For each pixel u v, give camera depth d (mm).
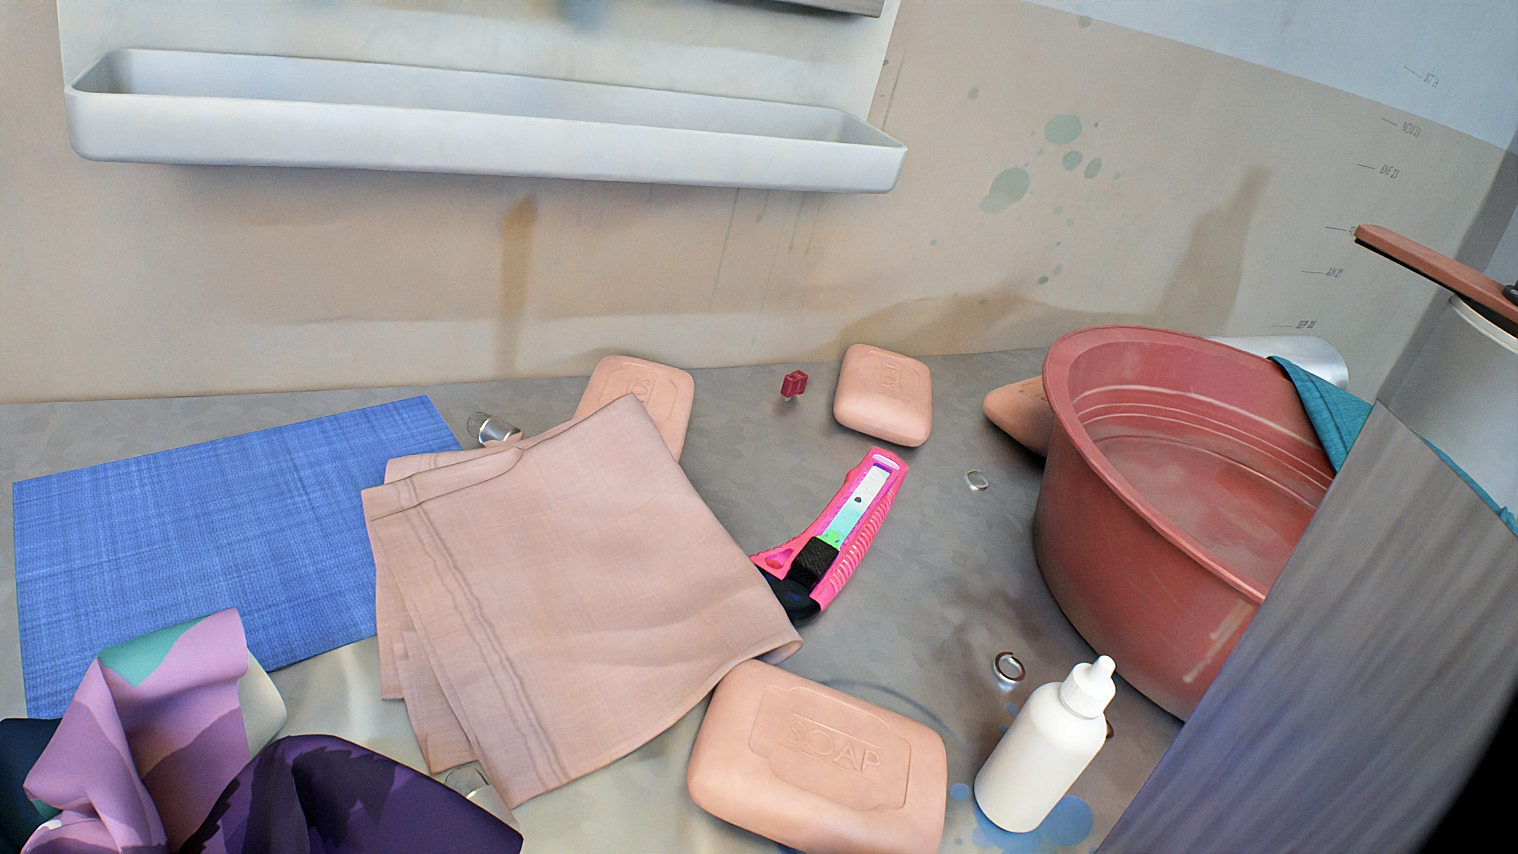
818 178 397
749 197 496
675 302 515
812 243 535
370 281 428
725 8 412
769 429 488
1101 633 362
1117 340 472
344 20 346
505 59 383
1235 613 296
